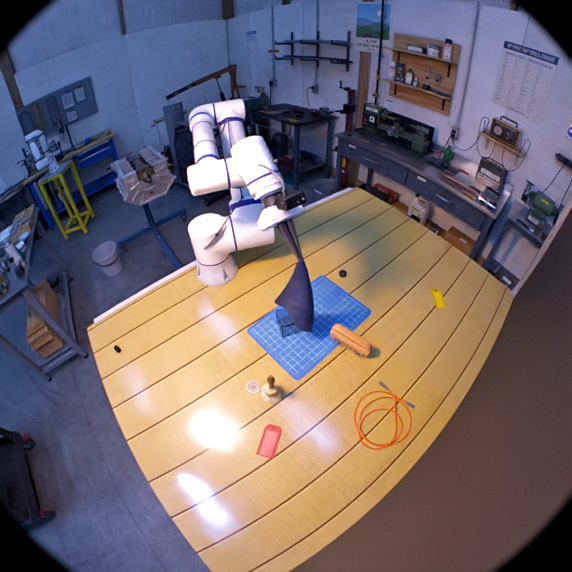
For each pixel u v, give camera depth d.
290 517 0.615
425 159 1.892
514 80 1.119
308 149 3.528
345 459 0.747
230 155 1.126
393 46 1.728
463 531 0.208
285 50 2.718
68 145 2.858
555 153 1.154
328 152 3.104
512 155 1.497
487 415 0.501
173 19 2.611
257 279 1.282
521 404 0.366
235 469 0.730
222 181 0.802
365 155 2.086
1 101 1.687
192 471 0.714
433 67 1.592
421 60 1.630
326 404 0.887
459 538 0.200
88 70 2.338
